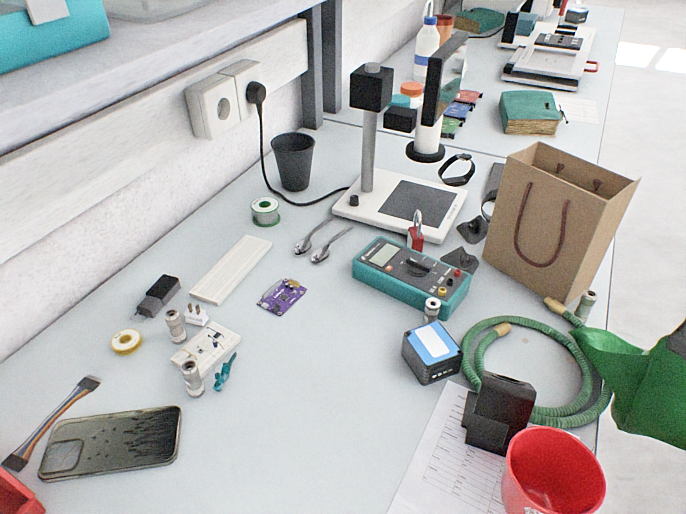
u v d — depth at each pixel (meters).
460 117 1.269
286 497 0.535
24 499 0.525
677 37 4.876
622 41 4.780
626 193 0.655
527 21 1.746
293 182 0.985
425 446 0.580
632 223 2.466
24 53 0.355
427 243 0.881
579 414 0.603
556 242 0.713
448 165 0.994
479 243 0.882
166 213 0.896
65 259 0.727
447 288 0.737
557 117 1.188
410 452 0.576
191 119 0.819
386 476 0.554
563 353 0.691
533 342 0.706
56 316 0.742
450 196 0.954
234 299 0.768
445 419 0.608
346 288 0.789
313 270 0.822
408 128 0.834
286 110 1.174
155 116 0.752
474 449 0.578
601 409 0.610
